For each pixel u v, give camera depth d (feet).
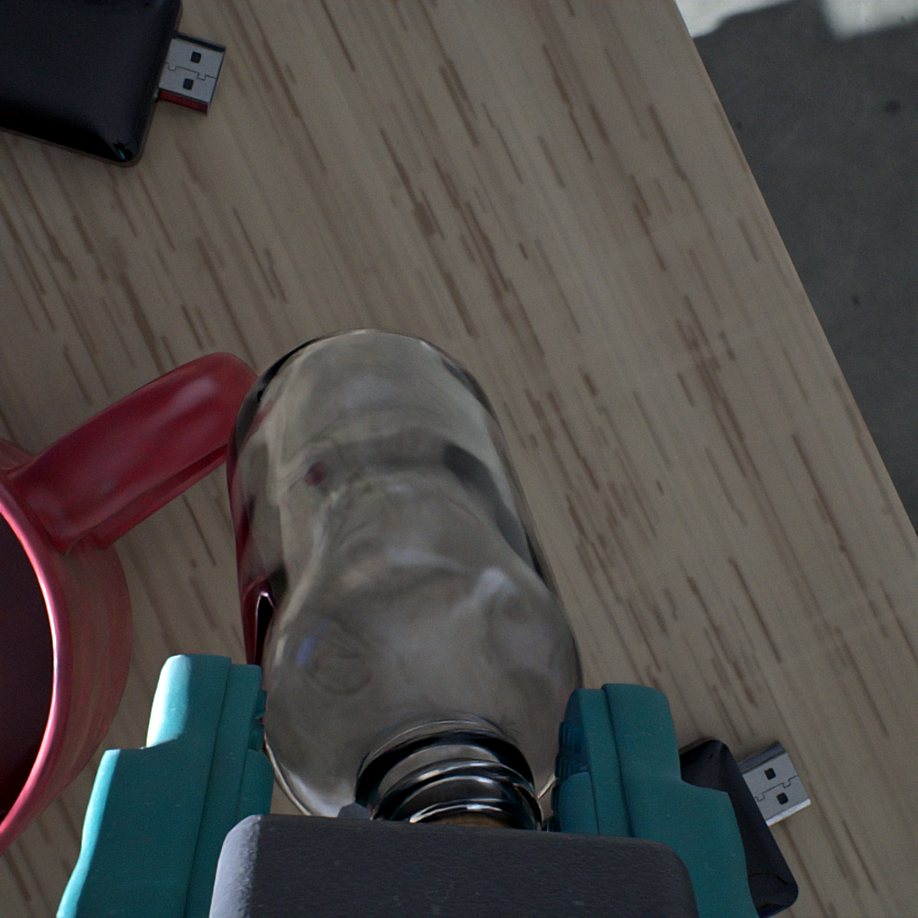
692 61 1.367
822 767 1.363
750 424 1.365
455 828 0.468
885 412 4.540
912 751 1.367
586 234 1.360
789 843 1.360
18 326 1.334
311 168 1.349
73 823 1.329
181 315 1.341
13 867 1.326
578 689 0.768
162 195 1.342
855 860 1.363
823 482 1.367
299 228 1.347
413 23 1.355
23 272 1.335
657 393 1.361
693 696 1.358
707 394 1.363
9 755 1.315
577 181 1.360
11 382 1.333
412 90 1.354
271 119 1.348
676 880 0.458
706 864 0.657
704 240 1.365
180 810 0.655
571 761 0.758
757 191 1.371
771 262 1.368
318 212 1.348
